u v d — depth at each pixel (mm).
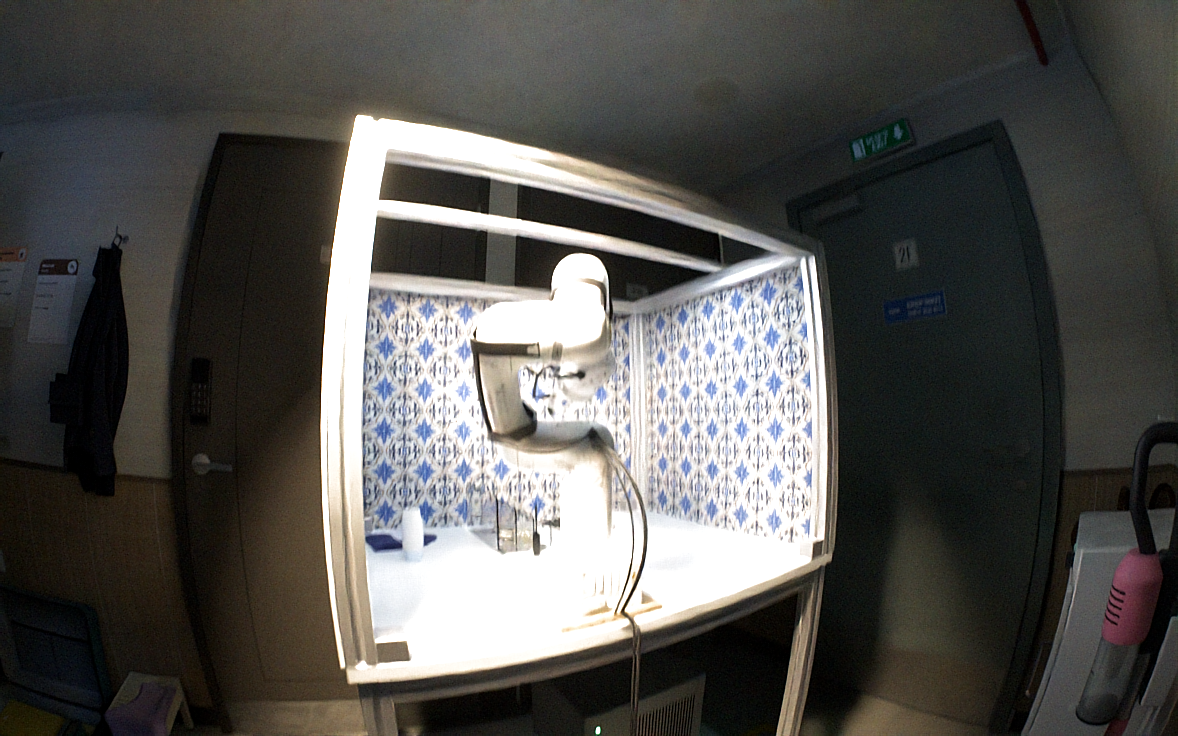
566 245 1796
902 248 1390
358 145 498
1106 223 688
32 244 828
